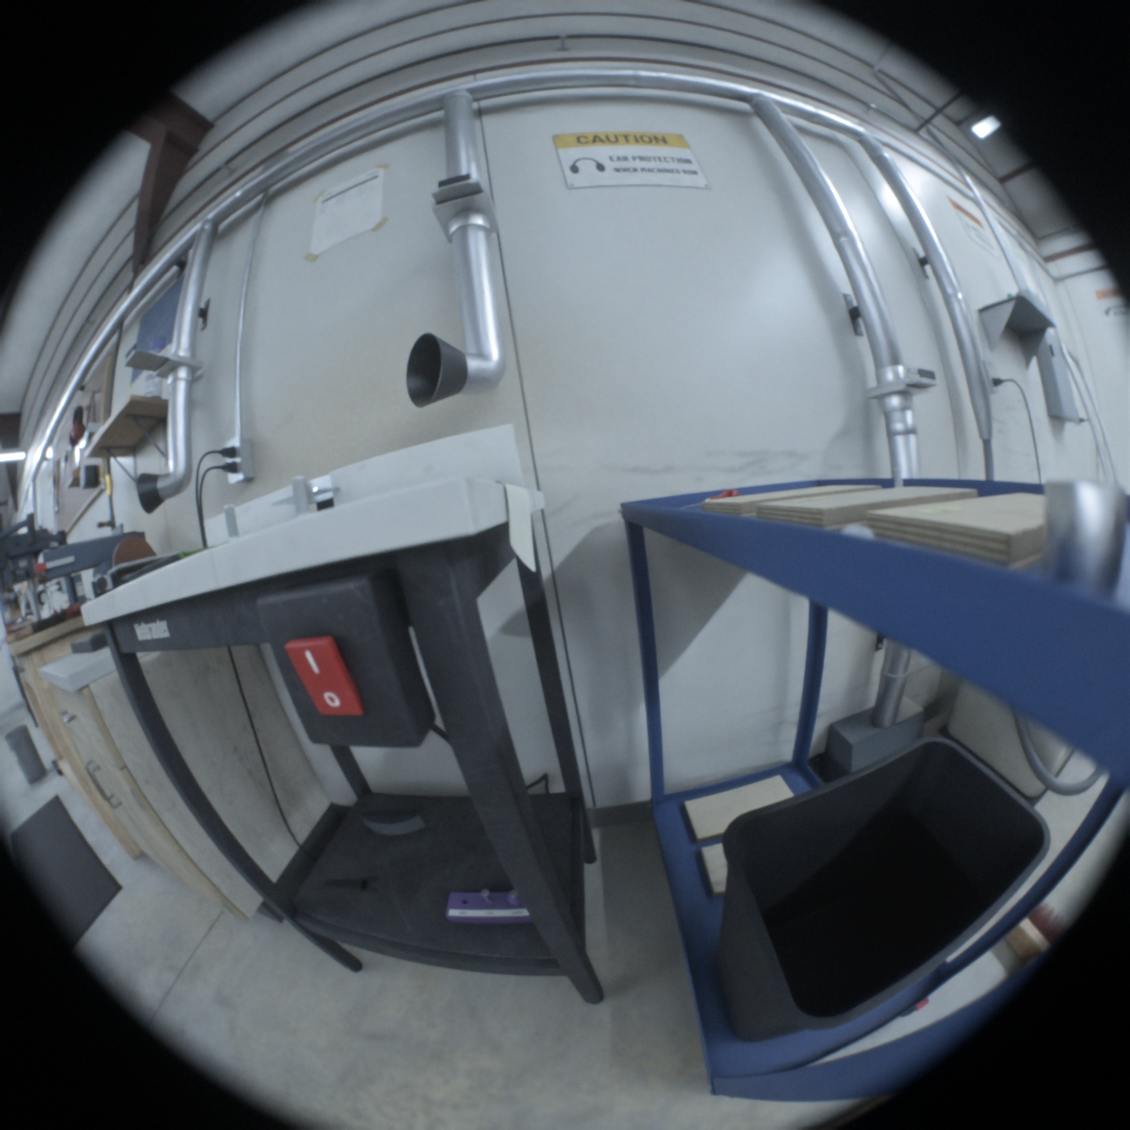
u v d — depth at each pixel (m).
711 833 0.613
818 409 0.622
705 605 0.713
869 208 0.462
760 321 0.589
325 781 0.854
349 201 0.520
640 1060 0.209
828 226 0.456
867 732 0.679
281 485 0.679
